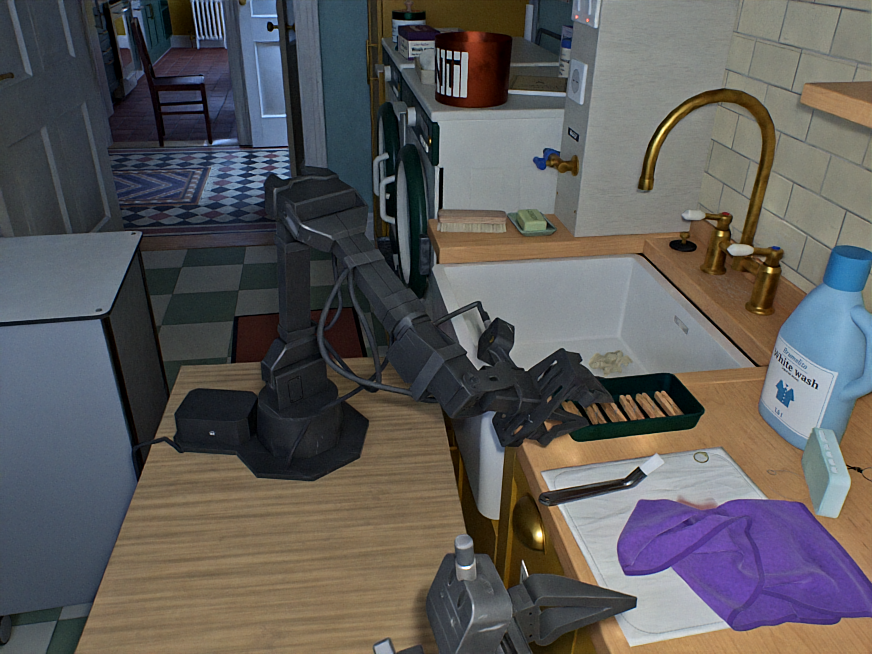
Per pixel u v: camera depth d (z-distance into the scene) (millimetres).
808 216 1309
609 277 1705
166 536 959
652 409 1062
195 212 4295
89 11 5762
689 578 791
